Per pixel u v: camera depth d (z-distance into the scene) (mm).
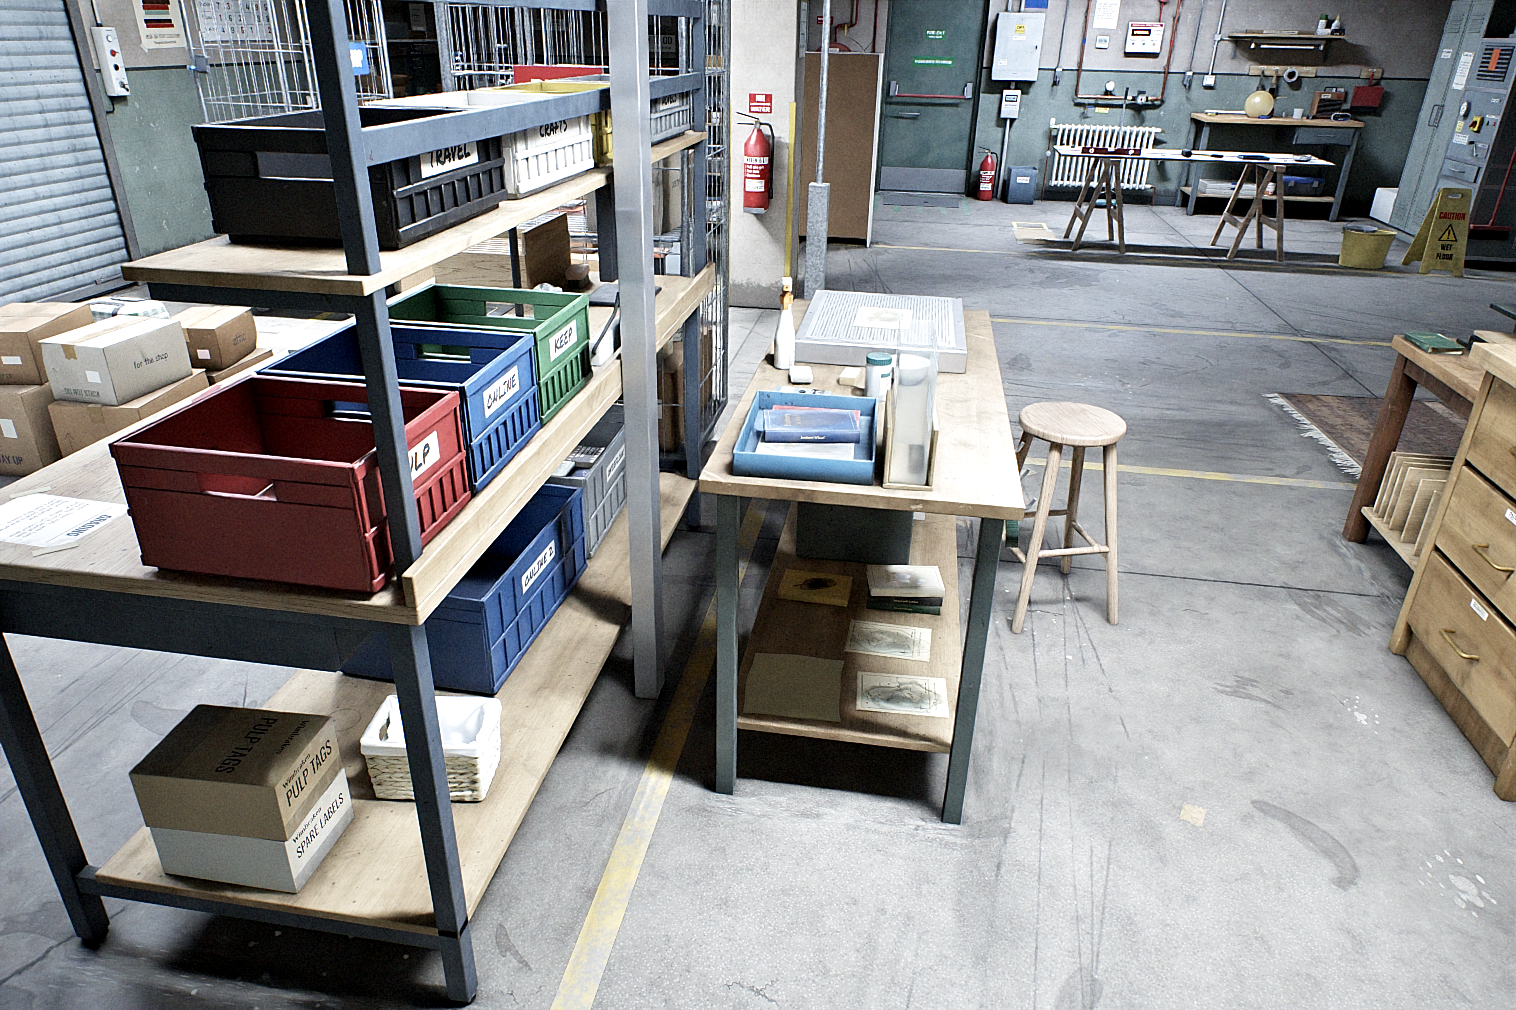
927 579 2635
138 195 6358
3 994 1747
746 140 5592
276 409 1583
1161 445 4206
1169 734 2464
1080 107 9924
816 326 2626
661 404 3403
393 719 1980
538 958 1837
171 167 6615
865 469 1846
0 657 1587
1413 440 4308
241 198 1299
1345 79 9450
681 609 2946
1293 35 9138
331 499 1286
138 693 2529
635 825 2146
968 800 2238
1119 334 5757
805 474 1866
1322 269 7502
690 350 3143
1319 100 9325
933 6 9842
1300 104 9600
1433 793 2290
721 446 2020
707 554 3256
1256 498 3740
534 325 2136
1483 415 2473
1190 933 1918
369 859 1799
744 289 6073
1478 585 2430
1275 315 6226
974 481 1888
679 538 3354
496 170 1591
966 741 2067
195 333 3967
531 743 2097
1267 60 9488
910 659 2421
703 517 3501
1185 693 2619
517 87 2241
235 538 1341
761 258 5974
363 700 2218
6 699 1605
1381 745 2442
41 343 3504
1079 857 2090
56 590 1483
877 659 2421
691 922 1918
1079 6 9551
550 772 2293
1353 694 2631
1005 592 3074
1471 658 2406
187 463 1302
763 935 1894
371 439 1576
